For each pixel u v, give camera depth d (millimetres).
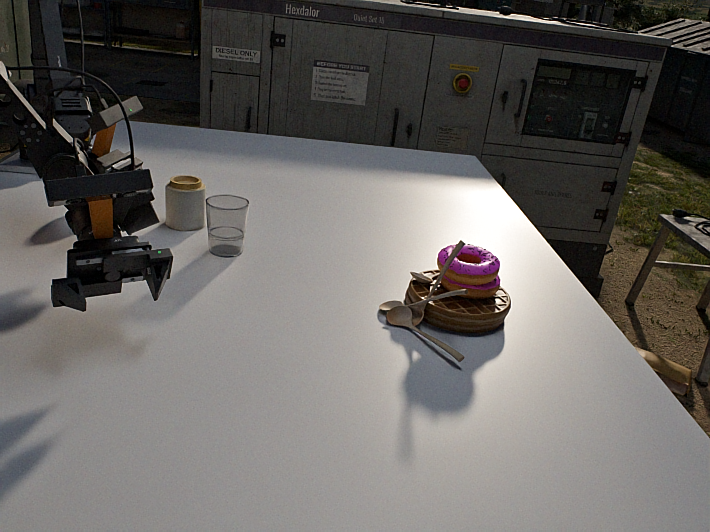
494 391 880
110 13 9368
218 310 997
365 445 747
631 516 690
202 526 613
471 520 659
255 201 1476
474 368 928
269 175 1673
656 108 8442
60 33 1161
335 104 2757
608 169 2928
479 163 2052
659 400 906
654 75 2754
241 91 2719
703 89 7434
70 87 1021
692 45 7868
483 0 9238
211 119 2765
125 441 707
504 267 1287
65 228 1214
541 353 990
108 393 780
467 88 2732
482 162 2892
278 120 2778
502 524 659
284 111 2762
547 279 1257
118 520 608
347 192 1617
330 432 761
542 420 831
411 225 1449
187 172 1617
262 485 671
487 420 818
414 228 1434
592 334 1067
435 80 2730
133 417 745
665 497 724
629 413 868
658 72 2749
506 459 753
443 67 2708
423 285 1080
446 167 1958
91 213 803
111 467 669
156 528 604
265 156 1836
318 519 638
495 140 2851
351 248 1286
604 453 784
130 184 787
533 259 1345
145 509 624
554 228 3045
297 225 1368
